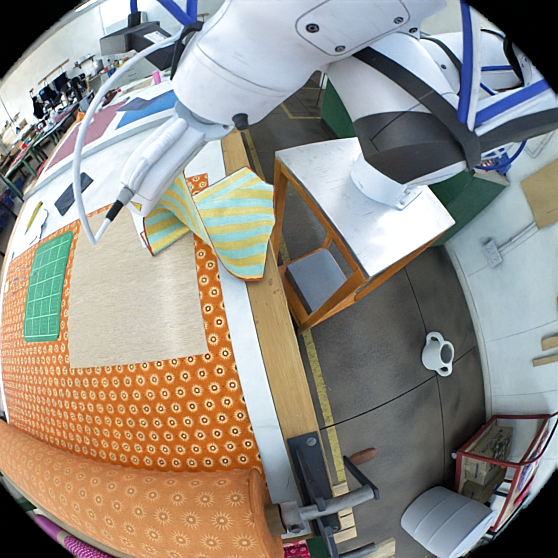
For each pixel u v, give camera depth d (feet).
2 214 4.646
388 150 0.351
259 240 1.275
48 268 1.186
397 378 3.752
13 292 1.074
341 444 3.283
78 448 0.727
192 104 0.345
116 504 0.286
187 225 1.247
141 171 0.374
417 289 4.453
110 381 0.971
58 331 1.023
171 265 1.236
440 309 4.298
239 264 1.240
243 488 0.454
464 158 0.276
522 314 2.469
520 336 2.492
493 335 3.423
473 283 4.097
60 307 1.086
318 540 0.685
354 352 3.943
